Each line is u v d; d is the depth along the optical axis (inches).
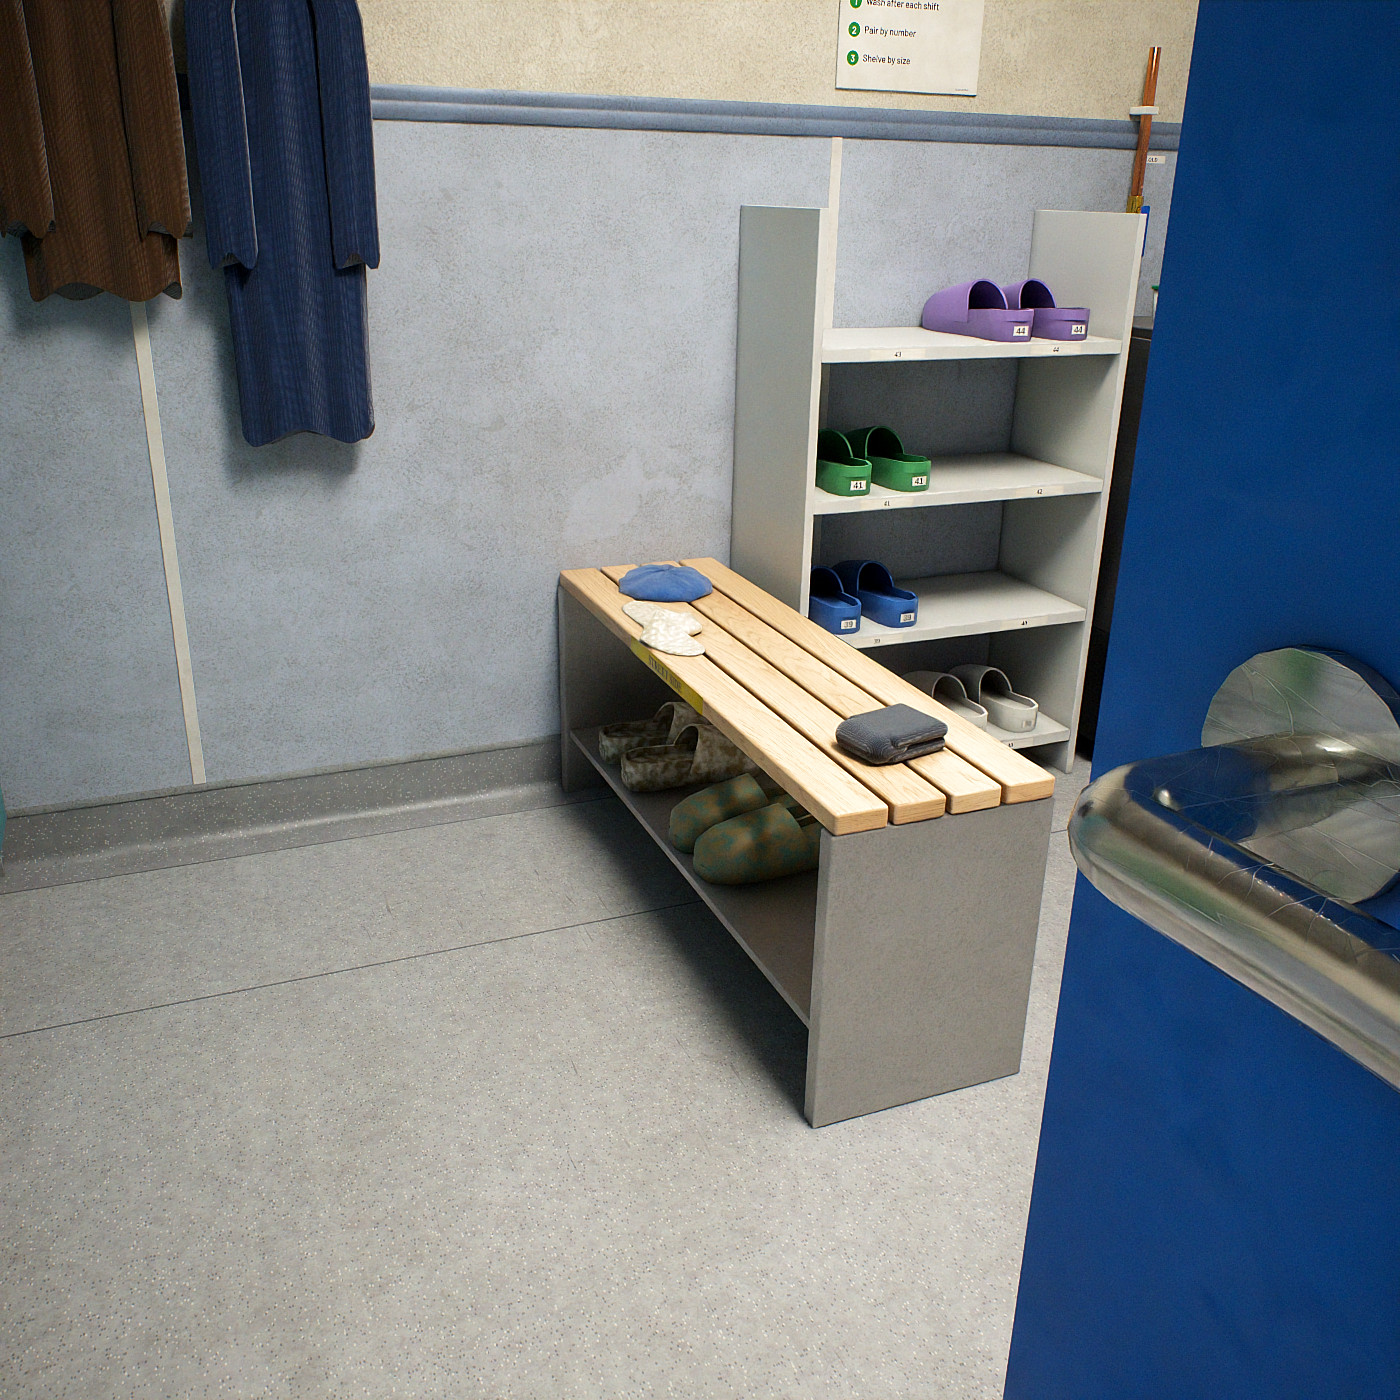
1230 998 11.33
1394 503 9.25
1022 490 96.24
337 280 82.09
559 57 85.15
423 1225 59.53
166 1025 73.15
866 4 91.57
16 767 87.14
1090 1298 13.72
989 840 64.05
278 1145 64.26
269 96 76.90
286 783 94.70
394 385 88.18
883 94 94.51
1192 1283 12.25
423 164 84.17
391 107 82.05
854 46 92.26
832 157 94.53
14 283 77.68
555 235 88.92
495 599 96.19
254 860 91.07
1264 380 10.13
